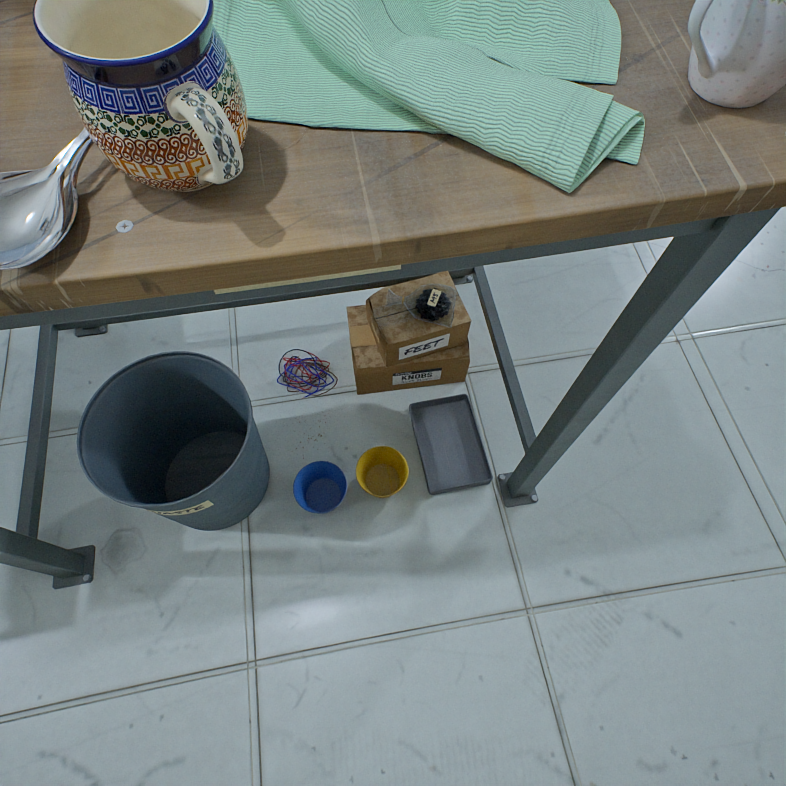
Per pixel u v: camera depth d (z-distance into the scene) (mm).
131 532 1101
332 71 405
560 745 950
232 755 944
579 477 1147
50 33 283
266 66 407
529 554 1081
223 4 417
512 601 1044
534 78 366
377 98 393
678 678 993
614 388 681
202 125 279
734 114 389
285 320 1314
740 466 1158
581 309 1325
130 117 293
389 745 949
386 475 1146
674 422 1200
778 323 1306
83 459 866
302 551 1083
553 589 1054
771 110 390
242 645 1013
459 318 1069
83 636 1022
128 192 360
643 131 371
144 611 1039
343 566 1071
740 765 942
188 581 1061
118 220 350
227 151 289
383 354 1096
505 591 1052
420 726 960
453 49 380
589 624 1028
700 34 338
